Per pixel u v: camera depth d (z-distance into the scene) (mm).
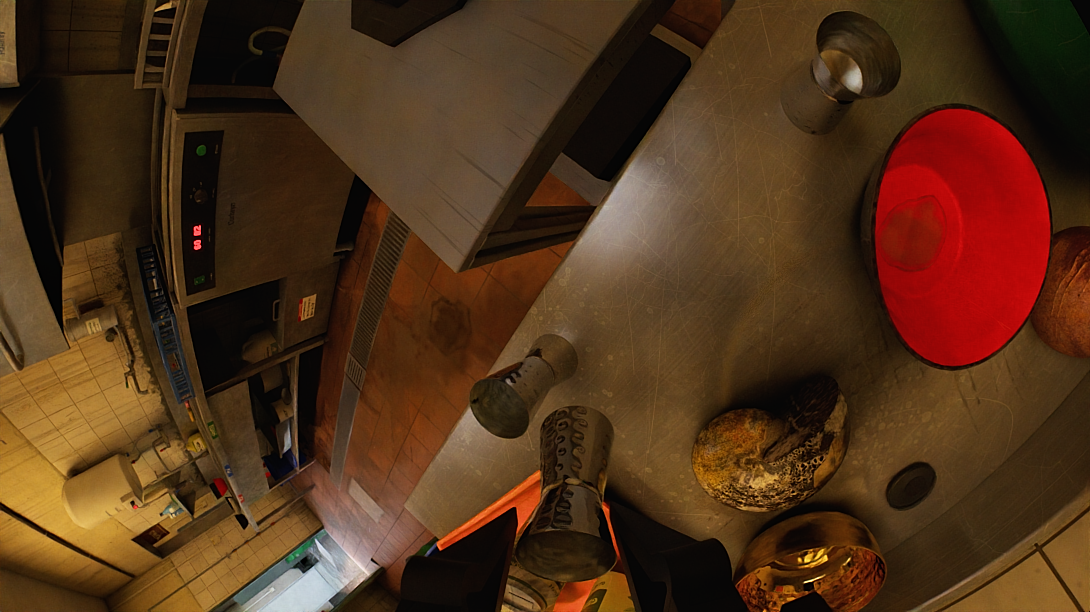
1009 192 66
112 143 546
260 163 789
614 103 615
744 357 228
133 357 1109
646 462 291
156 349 1237
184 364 937
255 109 678
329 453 2381
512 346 318
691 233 222
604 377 285
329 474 2568
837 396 162
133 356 1107
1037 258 56
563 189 975
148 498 1396
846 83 104
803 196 177
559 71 208
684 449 270
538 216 419
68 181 444
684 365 251
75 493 724
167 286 816
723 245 214
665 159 214
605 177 719
